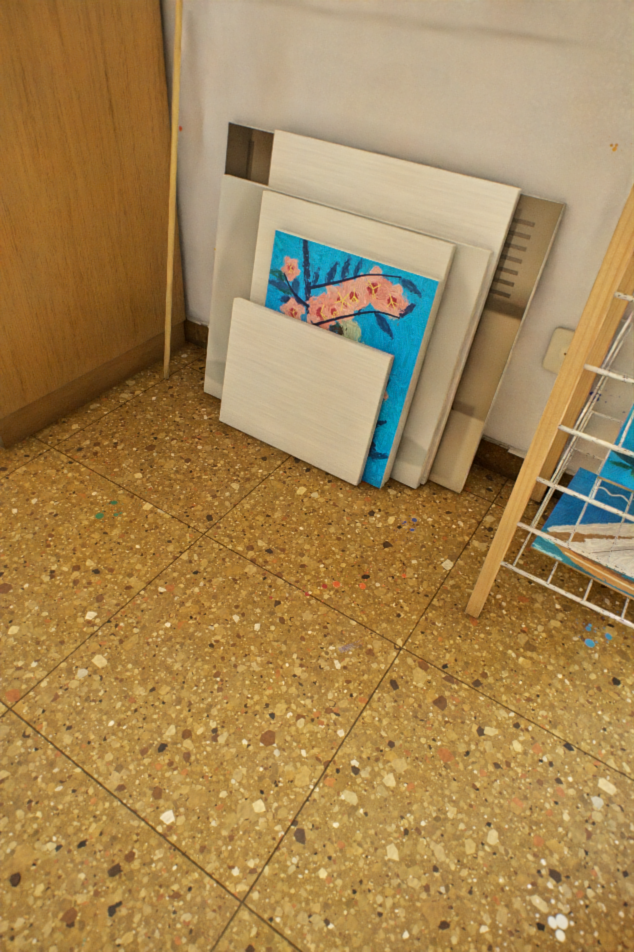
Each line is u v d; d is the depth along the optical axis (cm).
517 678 91.4
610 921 69.2
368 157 102.7
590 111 85.4
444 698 88.2
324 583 102.2
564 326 103.6
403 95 97.7
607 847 74.9
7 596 96.0
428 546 110.1
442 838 74.4
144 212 126.7
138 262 130.9
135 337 139.4
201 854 71.4
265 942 65.6
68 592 97.4
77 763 78.0
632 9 77.3
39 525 107.4
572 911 69.7
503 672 92.0
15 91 95.0
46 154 103.5
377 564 106.1
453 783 79.4
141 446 125.3
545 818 76.9
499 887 70.9
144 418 132.3
